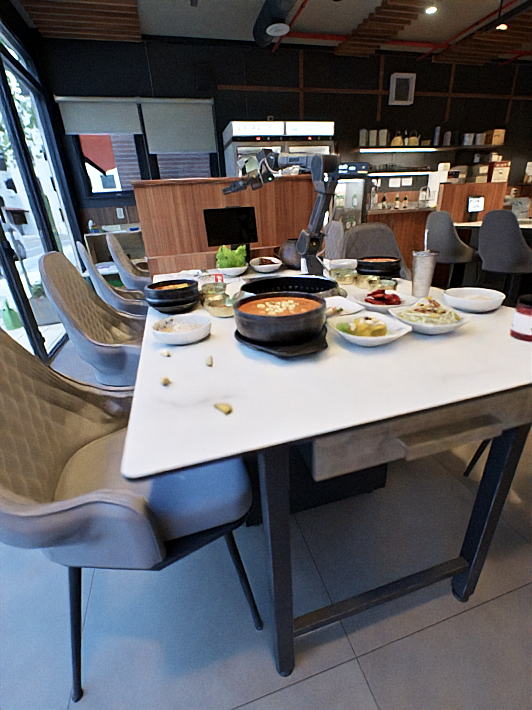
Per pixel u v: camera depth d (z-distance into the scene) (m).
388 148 4.651
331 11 3.428
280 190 1.685
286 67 4.164
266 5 2.932
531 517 1.082
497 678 0.722
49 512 0.513
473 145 4.989
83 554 0.605
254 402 0.480
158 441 0.409
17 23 3.040
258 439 0.402
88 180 4.126
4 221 2.118
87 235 3.975
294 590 0.918
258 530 1.098
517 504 1.131
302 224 1.783
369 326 0.642
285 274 1.412
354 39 3.865
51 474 0.729
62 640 0.836
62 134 3.803
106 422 0.902
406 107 4.757
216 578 0.960
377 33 3.712
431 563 0.964
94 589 0.950
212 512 0.656
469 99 4.967
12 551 1.075
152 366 0.616
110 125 3.880
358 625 0.832
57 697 0.735
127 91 3.819
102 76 3.707
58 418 0.829
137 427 0.439
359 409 0.448
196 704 0.713
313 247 1.268
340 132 4.638
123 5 2.950
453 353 0.594
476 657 0.758
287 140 3.915
